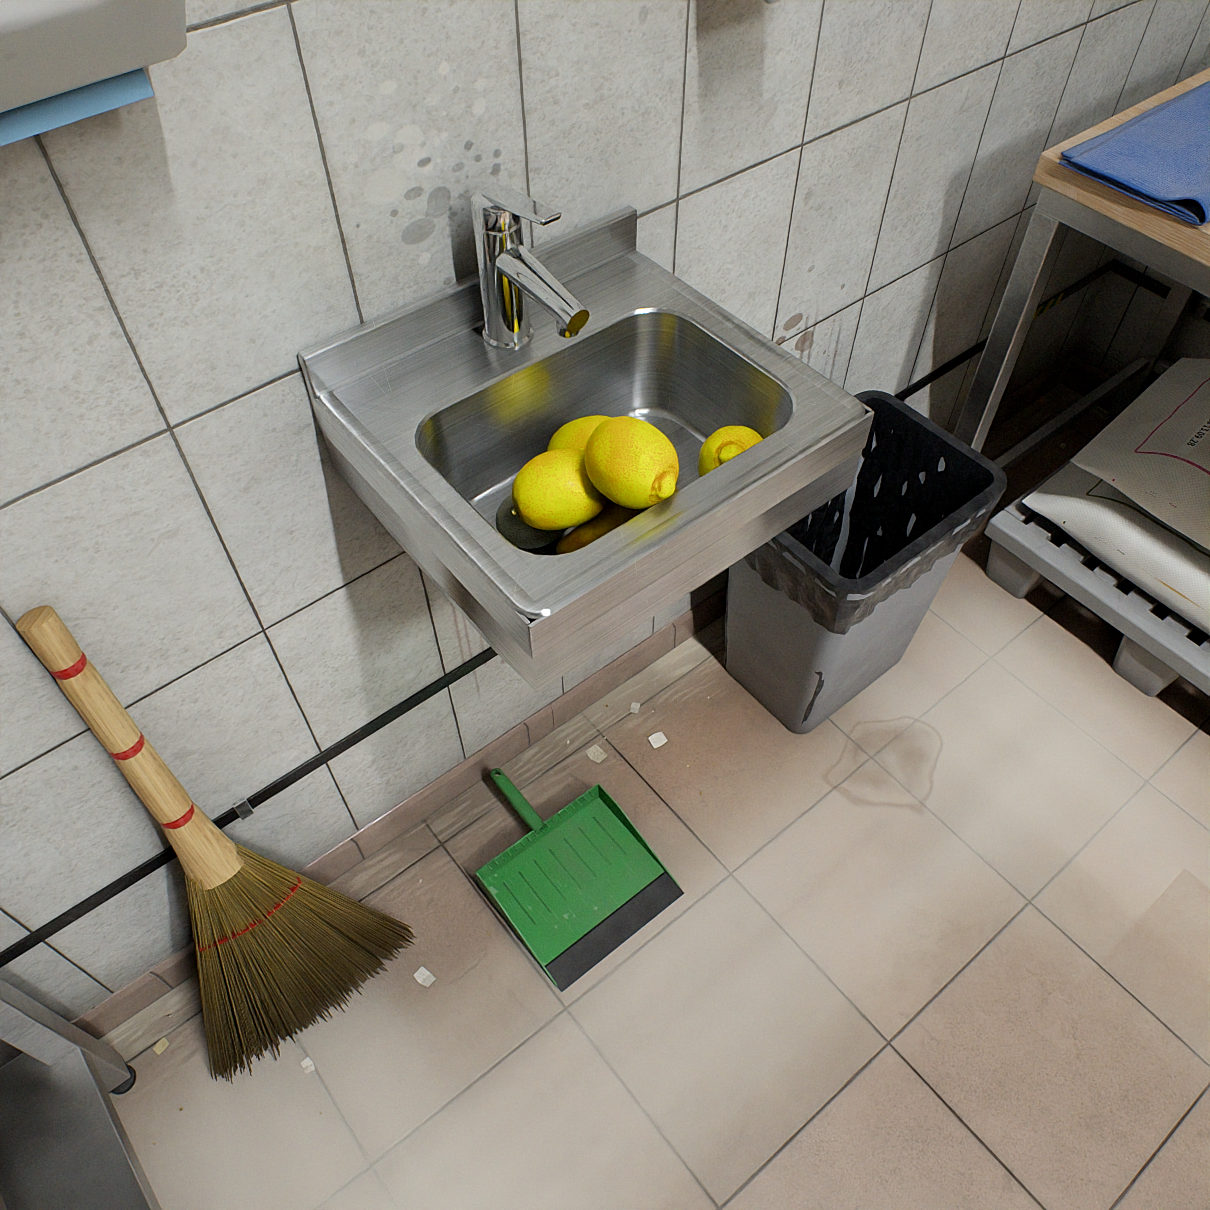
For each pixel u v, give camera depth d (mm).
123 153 691
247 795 1267
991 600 1875
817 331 1449
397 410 911
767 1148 1300
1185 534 1553
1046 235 1318
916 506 1592
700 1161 1292
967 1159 1288
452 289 948
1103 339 2135
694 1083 1352
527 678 836
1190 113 1291
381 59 769
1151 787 1626
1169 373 1741
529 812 1550
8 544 825
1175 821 1587
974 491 1475
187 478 902
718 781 1641
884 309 1536
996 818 1595
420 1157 1297
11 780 991
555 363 975
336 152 795
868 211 1337
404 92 799
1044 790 1625
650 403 1085
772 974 1444
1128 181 1179
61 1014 1305
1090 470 1620
